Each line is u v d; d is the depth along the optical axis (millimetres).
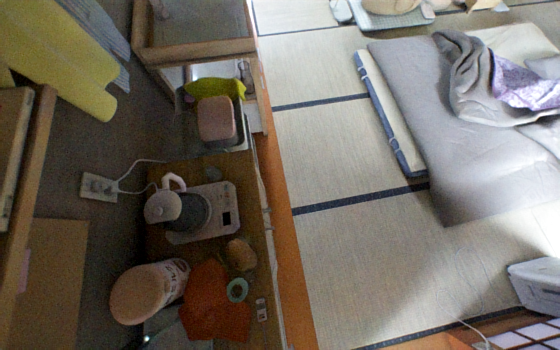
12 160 261
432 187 1557
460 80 1712
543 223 1578
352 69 2034
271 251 1077
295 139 1763
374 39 2177
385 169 1692
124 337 585
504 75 1689
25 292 367
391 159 1723
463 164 1545
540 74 1888
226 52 931
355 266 1445
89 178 555
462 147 1585
